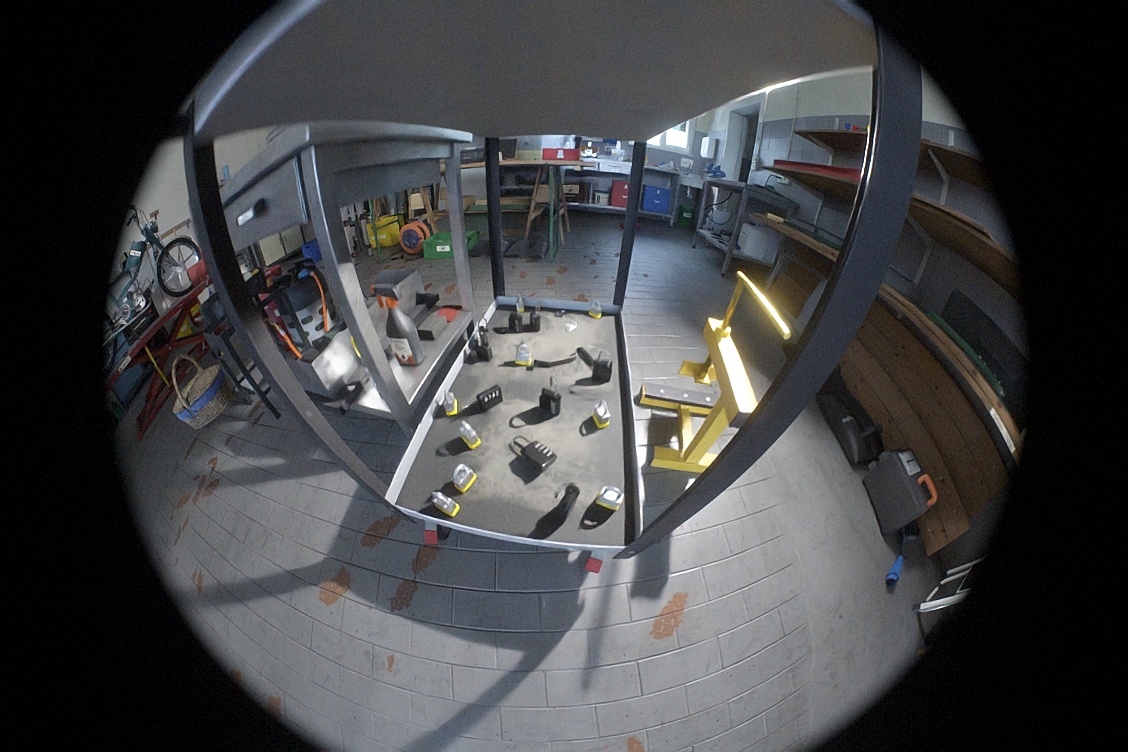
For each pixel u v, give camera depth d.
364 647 0.265
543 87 0.213
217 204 0.074
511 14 0.066
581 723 0.207
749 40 0.054
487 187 0.720
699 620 0.390
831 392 0.994
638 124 0.379
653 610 0.426
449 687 0.249
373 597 0.376
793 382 0.111
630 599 0.452
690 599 0.436
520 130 0.530
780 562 0.462
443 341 0.843
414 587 0.426
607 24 0.077
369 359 0.481
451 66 0.128
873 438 0.661
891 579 0.243
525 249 2.085
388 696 0.182
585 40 0.101
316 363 0.509
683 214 3.685
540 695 0.265
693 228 3.935
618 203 3.529
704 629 0.369
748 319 1.500
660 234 3.131
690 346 1.218
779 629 0.313
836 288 0.076
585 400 0.667
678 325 1.360
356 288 0.402
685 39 0.078
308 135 0.171
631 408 0.622
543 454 0.516
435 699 0.214
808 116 1.031
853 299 0.076
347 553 0.441
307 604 0.286
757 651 0.285
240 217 0.227
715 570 0.485
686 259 2.349
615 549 0.378
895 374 0.718
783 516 0.570
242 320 0.126
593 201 3.898
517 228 2.894
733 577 0.462
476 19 0.066
